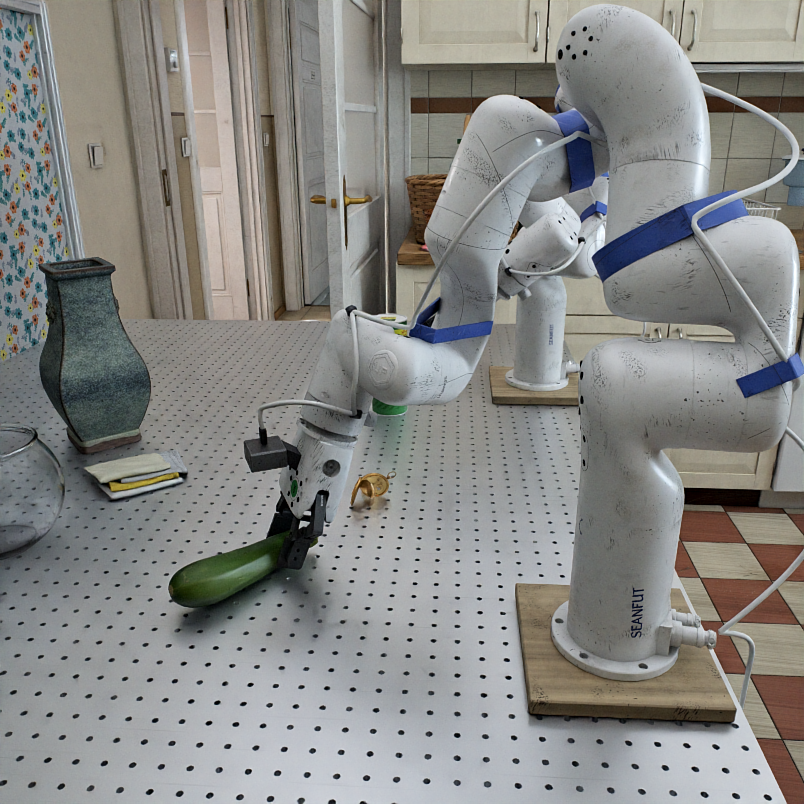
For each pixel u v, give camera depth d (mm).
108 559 919
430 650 759
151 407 1408
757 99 2549
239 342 1819
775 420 594
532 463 1171
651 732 655
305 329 1930
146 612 819
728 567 2208
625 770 616
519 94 2602
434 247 752
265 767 621
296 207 5053
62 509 1038
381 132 2627
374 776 612
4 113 1663
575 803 587
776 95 2540
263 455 828
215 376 1577
